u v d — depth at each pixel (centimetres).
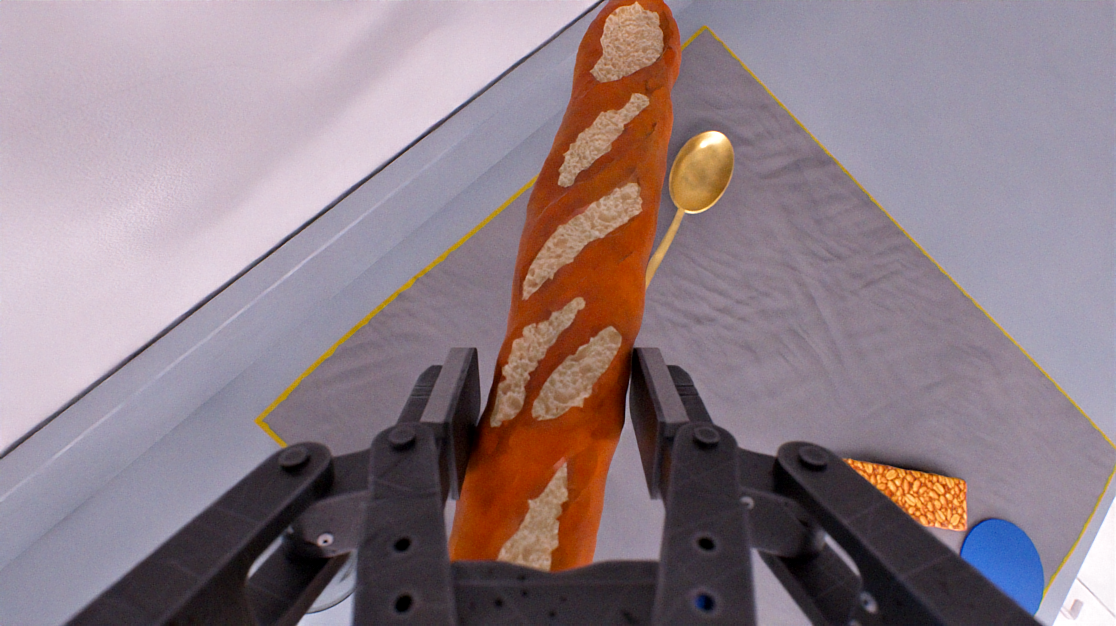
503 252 39.0
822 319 43.8
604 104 15.7
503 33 29.5
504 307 38.2
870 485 8.5
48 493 26.4
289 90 20.2
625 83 16.0
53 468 24.8
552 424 12.1
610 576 7.1
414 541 6.8
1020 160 52.6
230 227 24.1
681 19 47.0
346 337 35.5
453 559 11.4
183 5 14.5
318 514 8.9
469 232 38.8
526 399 12.5
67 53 13.2
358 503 9.1
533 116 38.4
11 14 11.7
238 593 7.3
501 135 36.3
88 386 25.3
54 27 12.6
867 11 52.1
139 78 15.2
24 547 29.2
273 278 27.8
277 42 18.0
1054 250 51.2
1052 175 53.1
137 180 18.0
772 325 42.7
